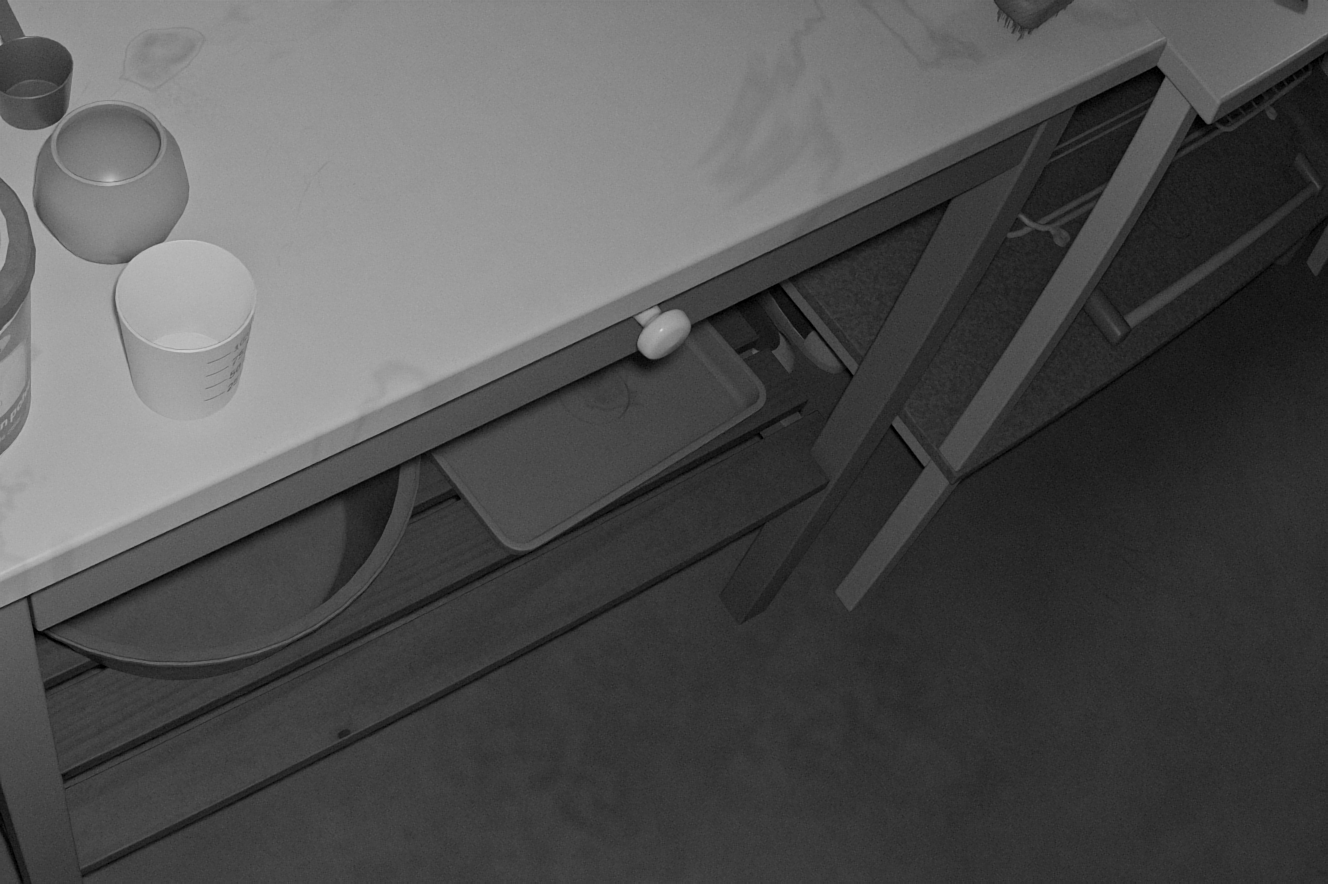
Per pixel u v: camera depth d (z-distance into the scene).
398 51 0.840
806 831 1.491
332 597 1.181
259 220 0.787
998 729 1.523
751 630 1.603
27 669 0.864
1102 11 0.848
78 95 0.836
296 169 0.802
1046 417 1.364
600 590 1.310
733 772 1.529
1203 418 1.689
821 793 1.509
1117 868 1.431
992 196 1.006
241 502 0.822
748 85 0.818
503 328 0.747
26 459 0.727
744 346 1.426
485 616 1.306
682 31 0.840
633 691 1.580
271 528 1.354
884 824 1.487
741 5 0.850
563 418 1.390
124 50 0.850
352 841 1.525
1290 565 1.578
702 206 0.778
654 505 1.346
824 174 0.785
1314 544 1.588
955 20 0.842
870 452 1.324
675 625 1.612
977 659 1.564
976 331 1.416
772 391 1.396
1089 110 1.557
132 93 0.834
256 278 0.769
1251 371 1.719
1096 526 1.630
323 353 0.746
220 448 0.724
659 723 1.561
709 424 1.378
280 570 1.334
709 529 1.331
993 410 1.259
